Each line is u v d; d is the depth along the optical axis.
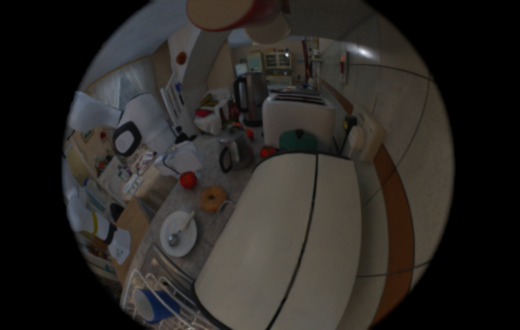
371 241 0.118
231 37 2.330
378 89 0.131
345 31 0.149
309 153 0.212
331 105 0.321
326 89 0.774
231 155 0.373
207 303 0.073
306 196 0.154
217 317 0.054
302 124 0.358
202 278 0.116
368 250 0.114
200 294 0.089
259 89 0.500
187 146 0.287
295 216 0.138
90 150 0.639
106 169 0.880
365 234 0.145
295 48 3.209
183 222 0.292
